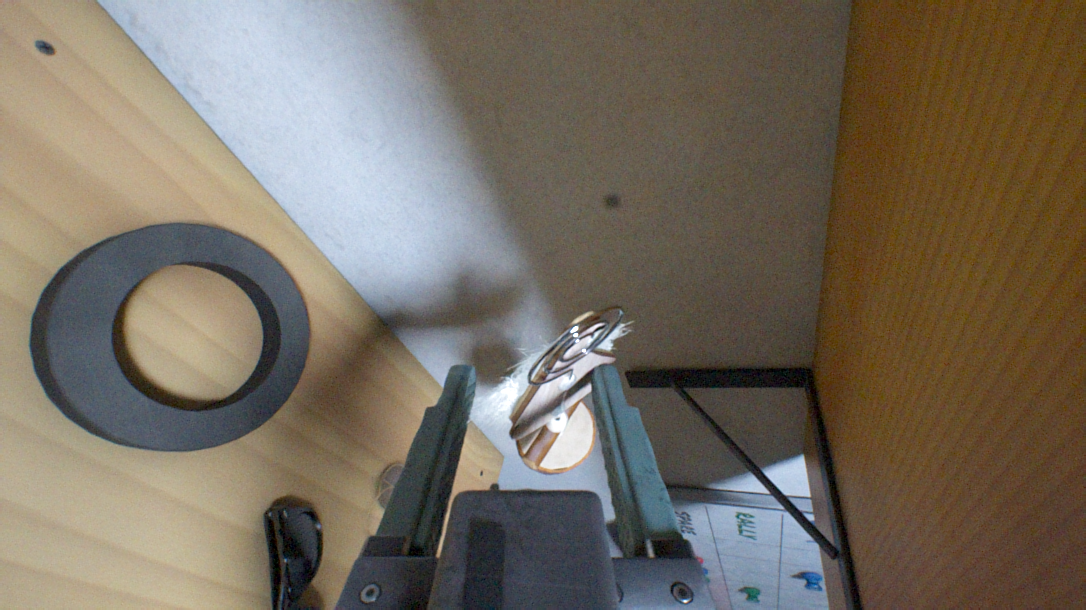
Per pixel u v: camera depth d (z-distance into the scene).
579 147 0.270
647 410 0.484
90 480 0.248
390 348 0.468
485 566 0.075
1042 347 0.086
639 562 0.100
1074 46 0.073
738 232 0.289
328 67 0.268
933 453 0.140
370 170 0.321
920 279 0.140
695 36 0.213
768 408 0.429
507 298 0.394
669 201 0.284
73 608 0.238
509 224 0.329
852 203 0.209
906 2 0.134
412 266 0.391
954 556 0.131
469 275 0.383
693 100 0.235
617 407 0.170
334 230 0.379
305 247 0.383
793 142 0.239
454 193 0.319
